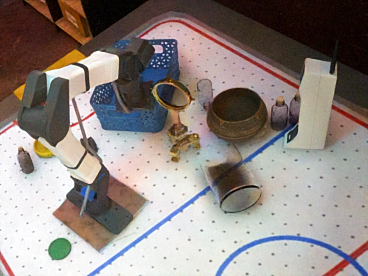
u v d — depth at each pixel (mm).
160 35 1572
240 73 1364
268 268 1024
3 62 3128
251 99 1229
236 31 1435
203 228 1127
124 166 1310
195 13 1544
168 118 1357
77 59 1601
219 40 1469
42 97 949
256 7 2097
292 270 1006
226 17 1485
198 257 1090
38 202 1337
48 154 1405
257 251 1053
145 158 1302
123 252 1160
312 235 1034
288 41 1345
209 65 1422
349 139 1135
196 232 1127
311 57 1285
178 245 1123
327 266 987
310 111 1054
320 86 990
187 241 1122
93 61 990
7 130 1552
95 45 1619
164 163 1272
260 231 1077
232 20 1468
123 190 1254
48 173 1387
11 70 3049
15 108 1568
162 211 1190
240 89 1207
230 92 1227
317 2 1788
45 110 909
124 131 1383
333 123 1173
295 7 1899
